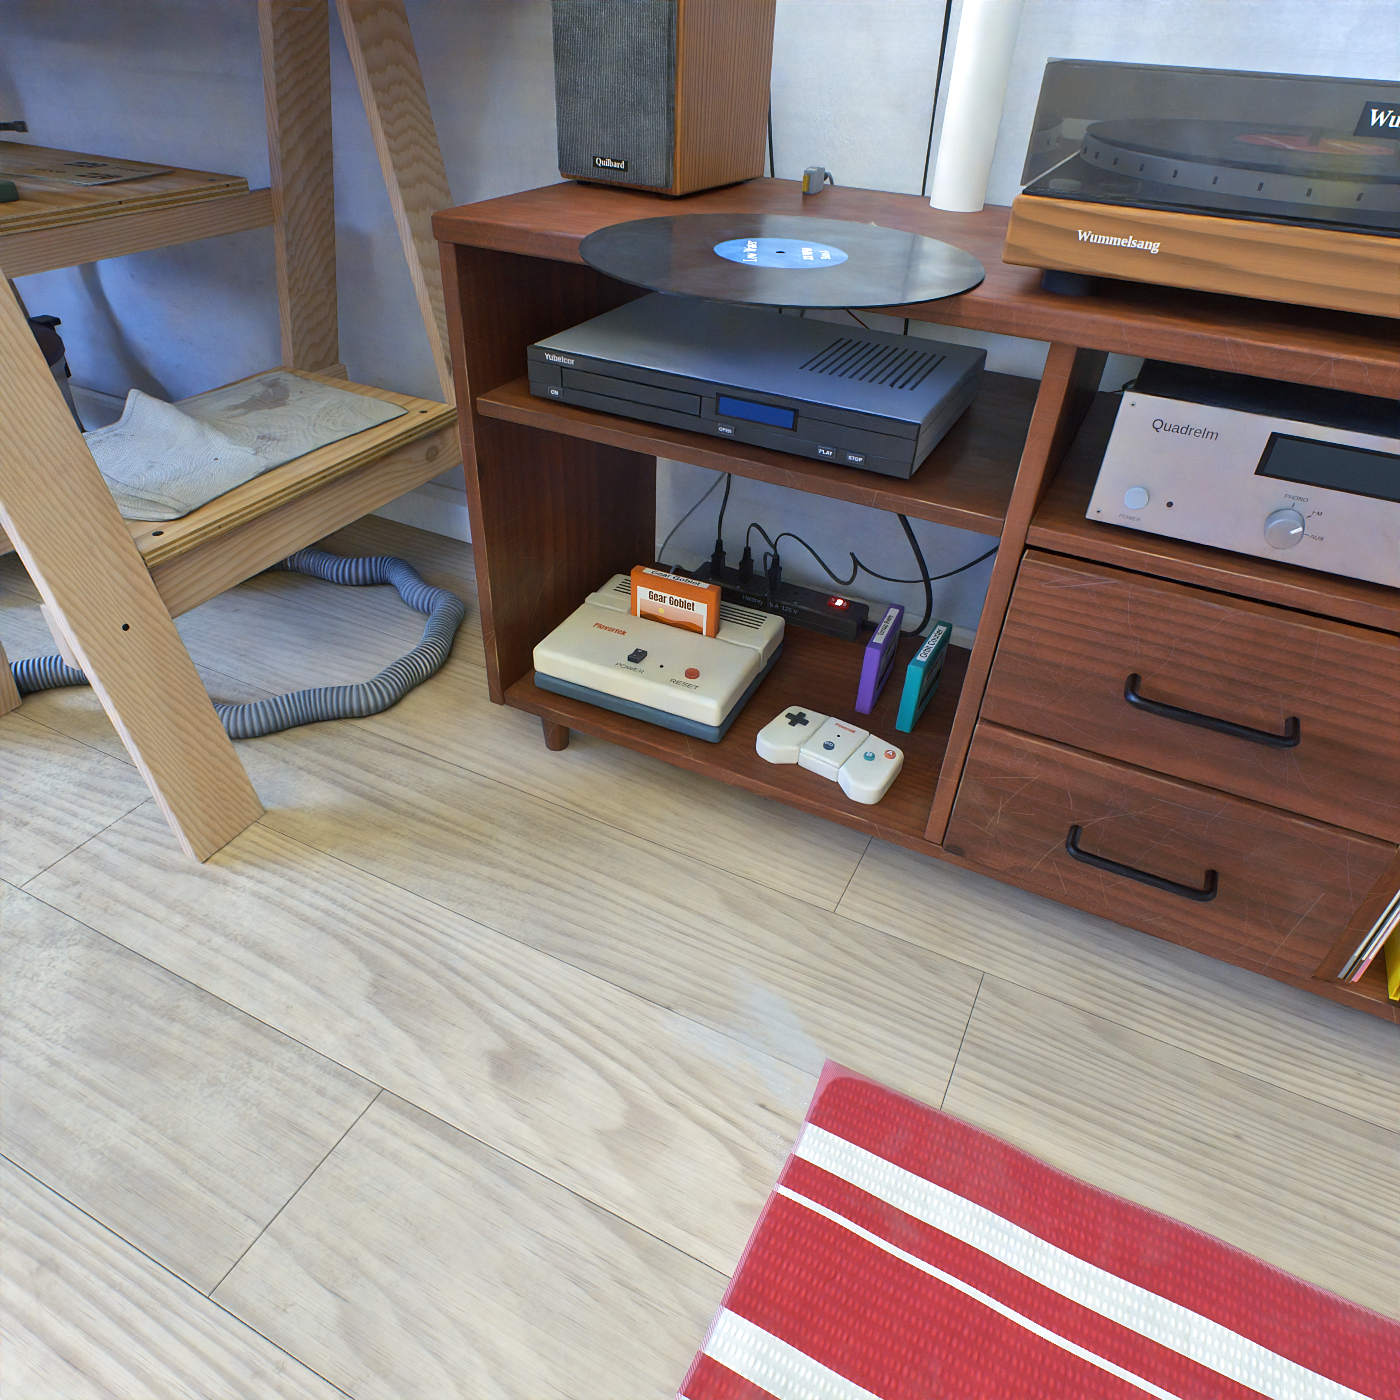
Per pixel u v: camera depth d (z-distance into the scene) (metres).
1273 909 0.784
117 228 1.026
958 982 0.903
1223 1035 0.868
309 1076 0.800
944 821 0.905
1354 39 0.800
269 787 1.079
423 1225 0.709
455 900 0.958
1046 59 0.899
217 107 1.345
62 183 1.062
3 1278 0.669
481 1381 0.632
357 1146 0.754
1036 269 0.710
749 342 0.886
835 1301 0.671
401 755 1.132
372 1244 0.697
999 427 0.882
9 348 0.766
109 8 1.338
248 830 1.024
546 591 1.111
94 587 0.850
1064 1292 0.683
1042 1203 0.729
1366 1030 0.878
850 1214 0.718
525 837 1.032
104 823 1.024
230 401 1.182
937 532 1.200
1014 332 0.640
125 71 1.383
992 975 0.912
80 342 1.753
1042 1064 0.837
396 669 1.204
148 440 1.076
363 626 1.351
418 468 1.203
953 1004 0.883
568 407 0.879
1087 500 0.760
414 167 1.106
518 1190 0.732
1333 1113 0.810
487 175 1.216
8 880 0.956
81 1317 0.652
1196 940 0.846
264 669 1.259
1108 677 0.741
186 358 1.649
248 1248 0.692
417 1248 0.696
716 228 0.773
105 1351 0.637
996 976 0.911
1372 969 0.823
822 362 0.846
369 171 1.290
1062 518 0.731
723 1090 0.805
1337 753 0.693
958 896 0.989
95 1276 0.673
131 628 0.885
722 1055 0.831
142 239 1.054
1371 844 0.719
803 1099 0.801
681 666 1.038
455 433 1.246
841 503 1.238
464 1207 0.720
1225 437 0.639
